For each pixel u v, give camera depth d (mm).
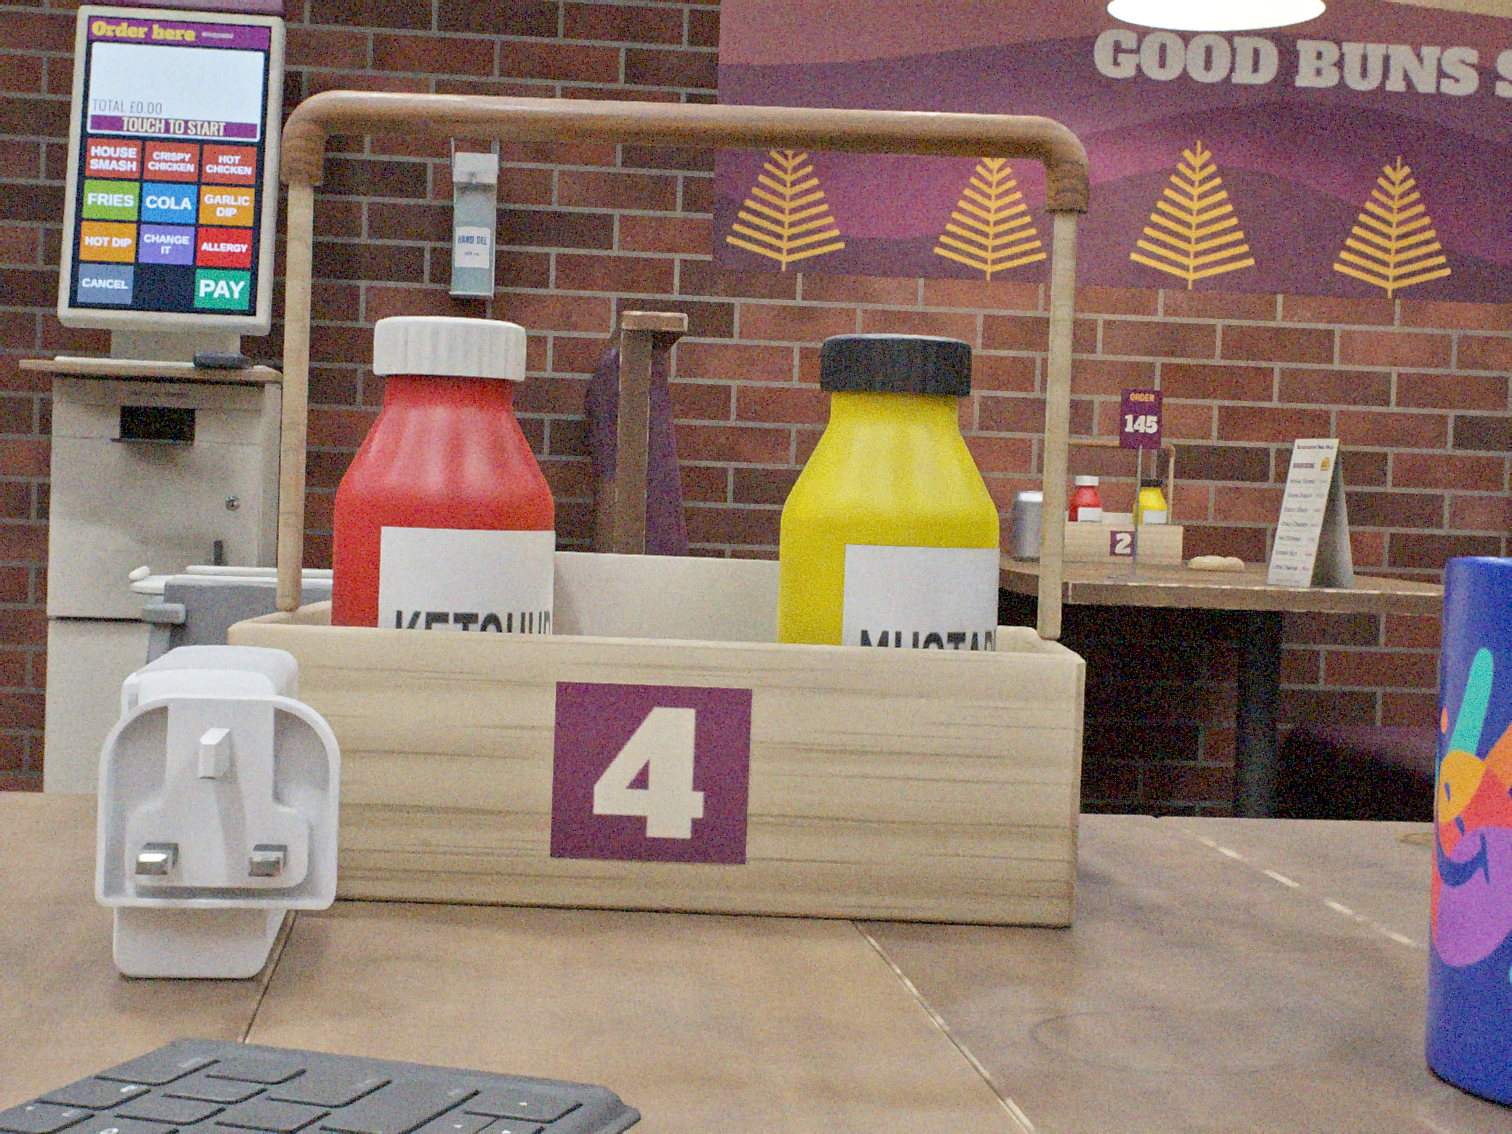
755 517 4297
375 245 4216
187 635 2473
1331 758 4117
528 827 600
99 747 3892
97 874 490
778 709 598
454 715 599
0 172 4152
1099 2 4323
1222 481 4376
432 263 4227
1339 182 4376
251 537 3886
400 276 4222
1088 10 4321
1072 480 4350
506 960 535
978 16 4303
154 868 473
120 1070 406
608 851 599
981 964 550
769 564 681
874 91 4290
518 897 600
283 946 546
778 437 4296
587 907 601
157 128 3933
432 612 604
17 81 4149
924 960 553
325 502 4224
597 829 599
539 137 654
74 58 4157
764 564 681
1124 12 3856
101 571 3865
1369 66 4374
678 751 598
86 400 3853
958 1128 408
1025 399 4336
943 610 606
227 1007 479
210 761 470
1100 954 568
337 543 620
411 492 605
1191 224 4353
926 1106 421
